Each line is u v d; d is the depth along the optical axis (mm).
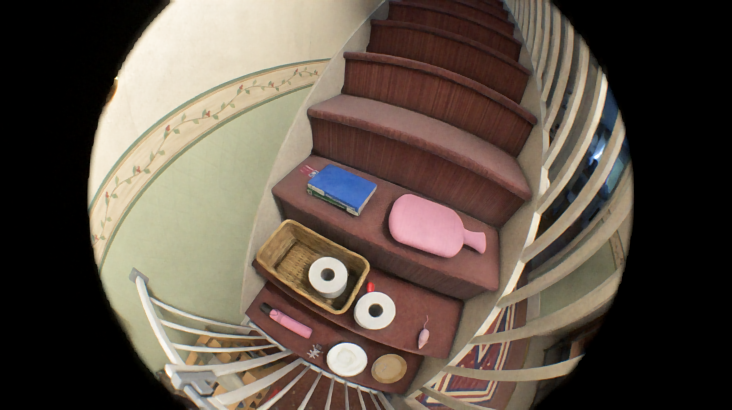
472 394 356
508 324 664
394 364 477
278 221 639
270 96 384
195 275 306
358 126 500
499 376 132
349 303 396
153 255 166
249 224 505
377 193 566
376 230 472
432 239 414
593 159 1151
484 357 540
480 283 374
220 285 414
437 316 475
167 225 211
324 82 539
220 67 206
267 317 564
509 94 495
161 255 192
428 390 294
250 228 515
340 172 552
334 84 597
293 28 297
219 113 268
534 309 628
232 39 183
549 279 182
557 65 531
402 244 449
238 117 325
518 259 332
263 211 536
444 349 385
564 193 1093
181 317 226
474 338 325
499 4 376
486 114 475
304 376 508
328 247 545
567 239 1171
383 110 562
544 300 577
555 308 421
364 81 610
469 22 447
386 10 567
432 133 479
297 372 518
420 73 498
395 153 531
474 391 370
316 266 477
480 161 411
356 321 452
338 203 499
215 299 390
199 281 321
